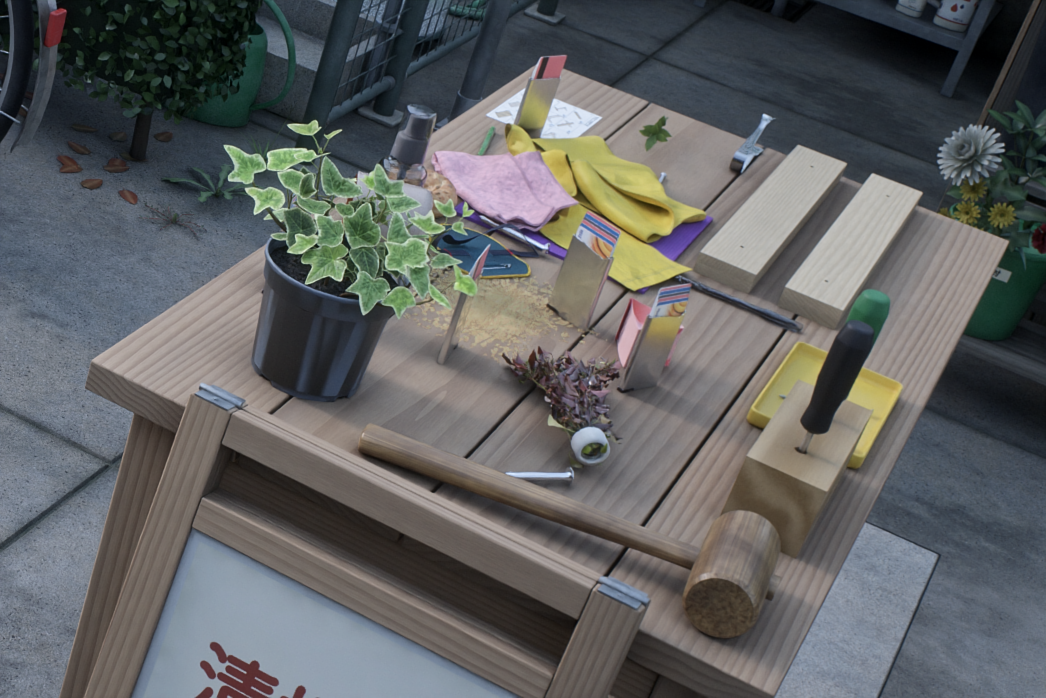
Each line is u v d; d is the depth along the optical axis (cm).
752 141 253.2
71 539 289.8
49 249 366.9
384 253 176.4
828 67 555.5
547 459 180.6
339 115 426.7
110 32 385.5
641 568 168.0
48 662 264.7
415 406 184.1
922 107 541.6
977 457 369.7
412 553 174.4
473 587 172.4
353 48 452.6
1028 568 338.1
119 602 177.9
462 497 172.0
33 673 262.1
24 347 334.4
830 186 249.8
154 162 409.5
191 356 183.7
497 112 253.4
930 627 315.9
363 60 428.4
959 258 242.4
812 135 504.3
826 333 216.0
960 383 395.8
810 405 174.2
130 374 178.7
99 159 405.3
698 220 234.0
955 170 348.4
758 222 232.8
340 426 178.2
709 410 195.1
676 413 193.2
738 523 166.0
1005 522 350.4
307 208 178.3
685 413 193.6
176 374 180.4
